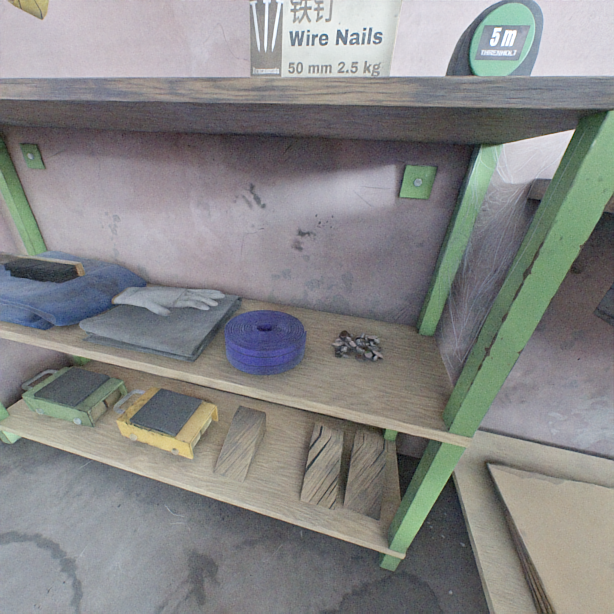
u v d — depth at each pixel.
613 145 0.225
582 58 0.418
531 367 0.665
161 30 0.533
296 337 0.509
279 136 0.558
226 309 0.641
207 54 0.533
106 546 0.655
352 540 0.619
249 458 0.734
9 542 0.651
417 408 0.446
